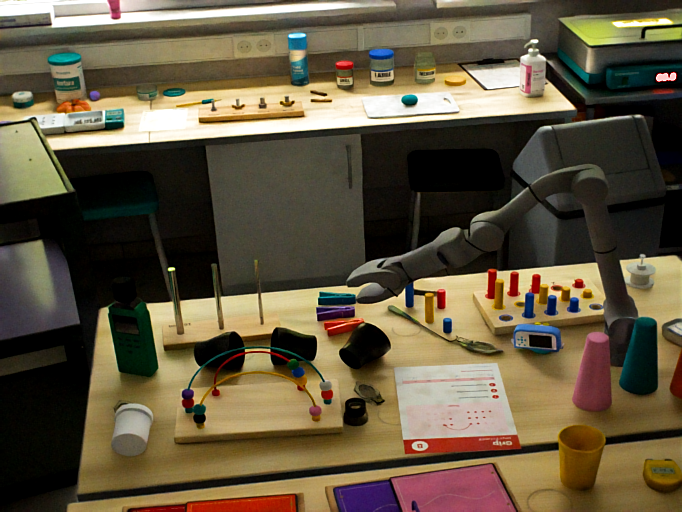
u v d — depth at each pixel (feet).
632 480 6.157
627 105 13.989
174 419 7.134
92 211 11.907
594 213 6.976
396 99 12.131
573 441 6.161
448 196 14.343
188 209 13.936
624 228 10.860
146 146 11.309
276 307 8.396
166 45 12.632
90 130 11.625
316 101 12.200
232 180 11.780
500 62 13.206
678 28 12.359
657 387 7.265
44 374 10.708
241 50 12.766
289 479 6.276
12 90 12.810
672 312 8.136
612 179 10.671
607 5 13.238
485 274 8.758
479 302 8.199
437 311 8.262
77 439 9.742
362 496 5.995
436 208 14.415
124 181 12.575
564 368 7.516
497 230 7.080
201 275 13.690
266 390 7.279
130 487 6.539
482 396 7.249
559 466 6.289
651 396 7.188
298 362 7.168
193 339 7.912
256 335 7.947
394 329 8.049
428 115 11.721
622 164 10.731
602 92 12.014
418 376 7.484
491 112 11.740
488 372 7.499
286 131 11.442
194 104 12.253
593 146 10.723
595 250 7.185
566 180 6.980
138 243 14.062
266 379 7.516
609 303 7.388
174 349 7.892
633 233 10.923
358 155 11.823
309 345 7.584
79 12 12.709
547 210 10.835
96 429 7.064
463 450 6.740
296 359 7.582
